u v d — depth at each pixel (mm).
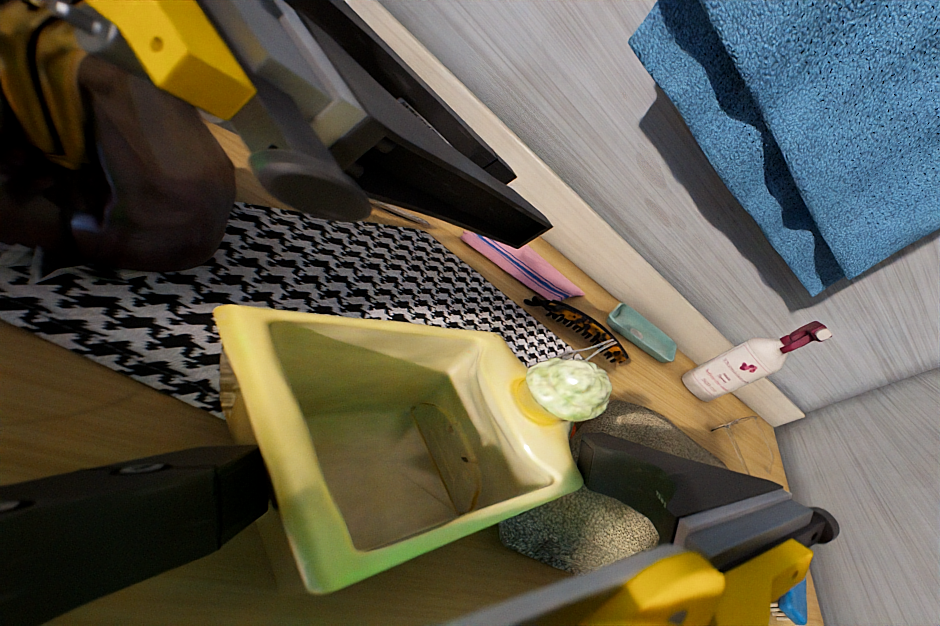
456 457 136
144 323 111
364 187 76
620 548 159
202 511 55
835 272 381
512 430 102
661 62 250
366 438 134
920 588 339
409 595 121
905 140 256
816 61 227
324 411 126
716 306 496
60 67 79
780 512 74
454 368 129
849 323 509
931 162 271
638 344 404
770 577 54
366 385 118
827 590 392
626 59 289
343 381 110
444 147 85
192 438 105
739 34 213
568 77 300
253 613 94
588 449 110
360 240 196
